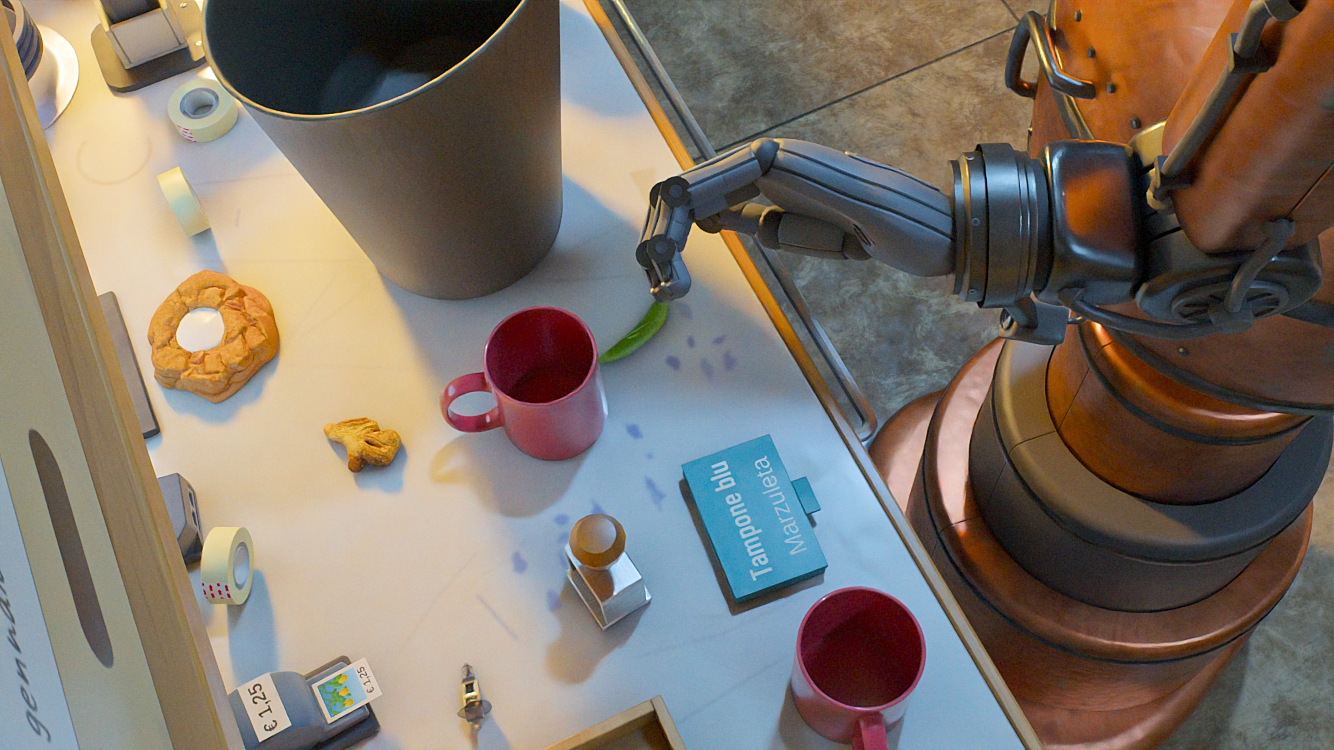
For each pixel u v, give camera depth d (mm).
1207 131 445
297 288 1139
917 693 962
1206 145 459
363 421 1067
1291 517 1249
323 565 1028
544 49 944
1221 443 1130
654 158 1178
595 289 1123
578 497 1042
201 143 1211
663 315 1098
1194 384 923
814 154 549
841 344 2101
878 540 1014
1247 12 390
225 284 1118
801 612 992
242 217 1174
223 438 1080
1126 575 1308
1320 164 440
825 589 999
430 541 1032
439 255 1042
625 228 1148
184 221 1131
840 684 964
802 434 1055
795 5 2403
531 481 1050
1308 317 794
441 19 1093
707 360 1088
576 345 1042
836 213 566
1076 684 1488
